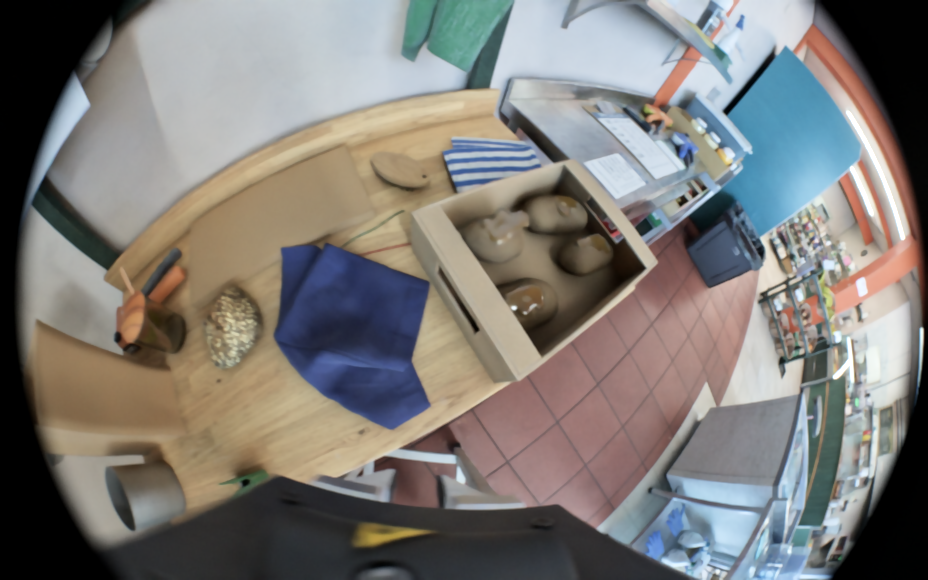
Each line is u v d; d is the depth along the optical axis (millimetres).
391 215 391
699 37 223
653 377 1341
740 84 845
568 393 1223
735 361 1553
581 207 398
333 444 267
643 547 755
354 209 363
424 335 337
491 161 449
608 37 434
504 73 484
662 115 737
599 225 415
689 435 1253
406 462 989
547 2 309
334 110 379
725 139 731
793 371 1864
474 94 458
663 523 813
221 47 136
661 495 969
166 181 226
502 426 1118
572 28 392
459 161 434
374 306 331
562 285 395
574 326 325
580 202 427
